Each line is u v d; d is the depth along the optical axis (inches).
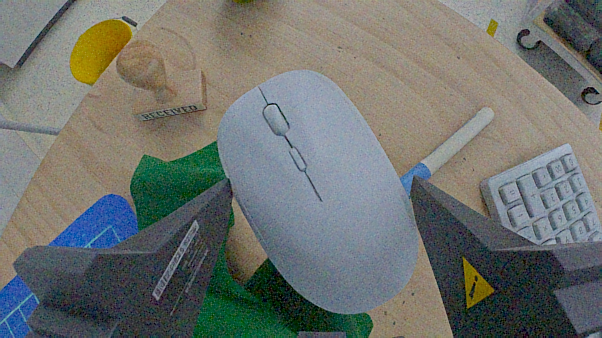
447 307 3.63
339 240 4.07
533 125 8.59
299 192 4.26
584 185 7.47
